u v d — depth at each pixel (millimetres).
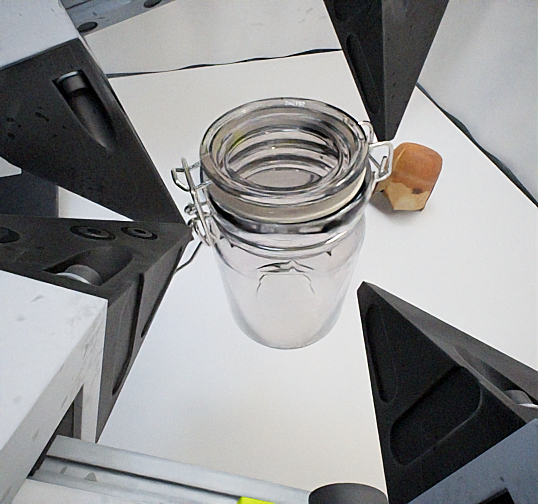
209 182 106
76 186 92
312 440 310
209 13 586
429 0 104
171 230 89
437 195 494
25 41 72
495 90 522
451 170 526
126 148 92
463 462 53
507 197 499
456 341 74
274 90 624
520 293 409
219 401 325
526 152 503
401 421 71
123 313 51
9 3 70
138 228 77
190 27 601
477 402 55
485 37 511
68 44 75
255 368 344
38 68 75
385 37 105
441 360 64
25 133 81
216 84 625
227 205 105
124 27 567
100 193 96
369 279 409
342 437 313
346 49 123
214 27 606
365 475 297
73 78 79
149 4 94
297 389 334
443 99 611
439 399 63
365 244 438
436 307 392
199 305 379
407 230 454
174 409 319
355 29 114
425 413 65
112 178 95
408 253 433
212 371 340
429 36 111
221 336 360
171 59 628
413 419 68
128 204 101
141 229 77
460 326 381
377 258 427
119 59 609
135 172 97
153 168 98
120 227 75
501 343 372
